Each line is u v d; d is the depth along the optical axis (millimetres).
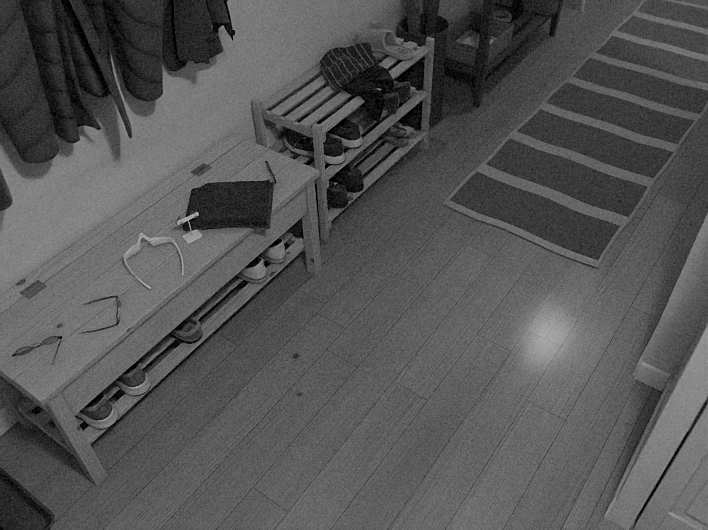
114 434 2082
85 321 1797
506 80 3496
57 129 1727
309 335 2340
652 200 2807
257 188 2129
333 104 2444
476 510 1890
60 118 1687
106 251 1985
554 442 2033
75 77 1649
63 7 1567
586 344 2289
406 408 2127
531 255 2594
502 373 2213
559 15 3745
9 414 2080
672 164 2974
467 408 2122
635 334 2315
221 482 1964
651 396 2140
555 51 3699
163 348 2151
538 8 3620
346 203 2647
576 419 2087
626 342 2292
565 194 2838
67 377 1671
